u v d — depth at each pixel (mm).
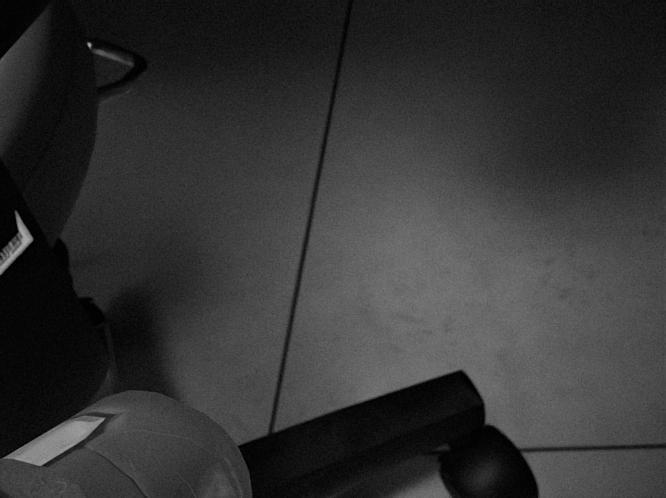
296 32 1501
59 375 659
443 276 1290
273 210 1376
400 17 1480
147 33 1551
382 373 1248
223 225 1379
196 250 1370
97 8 1591
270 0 1536
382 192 1358
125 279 1369
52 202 725
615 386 1191
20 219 603
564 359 1216
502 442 1120
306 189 1381
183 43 1530
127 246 1391
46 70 727
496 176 1339
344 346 1272
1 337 619
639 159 1313
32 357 640
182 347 1311
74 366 665
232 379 1279
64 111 730
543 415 1191
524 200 1316
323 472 1066
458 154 1363
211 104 1471
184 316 1330
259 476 1062
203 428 149
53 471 138
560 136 1348
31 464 139
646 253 1256
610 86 1368
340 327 1284
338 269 1320
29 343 634
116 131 1480
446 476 1136
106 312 1353
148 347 1319
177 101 1484
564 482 1153
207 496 145
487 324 1252
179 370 1297
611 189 1302
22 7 566
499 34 1436
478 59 1424
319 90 1448
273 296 1320
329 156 1397
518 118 1371
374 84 1436
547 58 1405
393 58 1450
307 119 1430
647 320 1218
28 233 608
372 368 1253
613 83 1369
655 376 1188
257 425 1247
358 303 1294
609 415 1177
